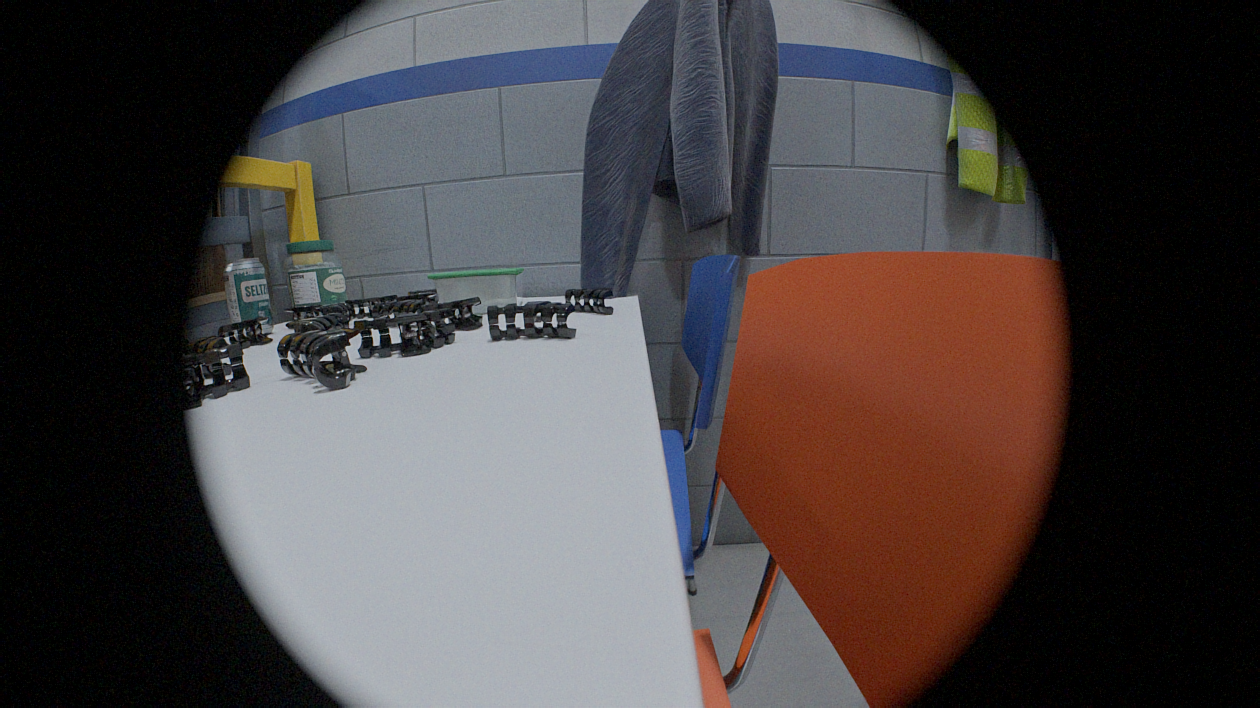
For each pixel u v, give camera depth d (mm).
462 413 207
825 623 193
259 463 152
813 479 217
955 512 128
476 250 906
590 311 584
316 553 101
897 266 166
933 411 144
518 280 923
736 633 824
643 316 942
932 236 878
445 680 68
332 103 811
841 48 772
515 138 840
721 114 676
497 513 122
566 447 165
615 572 97
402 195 873
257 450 164
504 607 86
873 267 180
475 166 856
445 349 372
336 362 295
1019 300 109
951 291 138
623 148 735
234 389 265
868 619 163
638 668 71
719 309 367
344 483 139
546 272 918
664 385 987
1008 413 112
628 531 112
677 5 681
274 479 140
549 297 882
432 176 862
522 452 162
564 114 826
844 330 199
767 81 677
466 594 90
